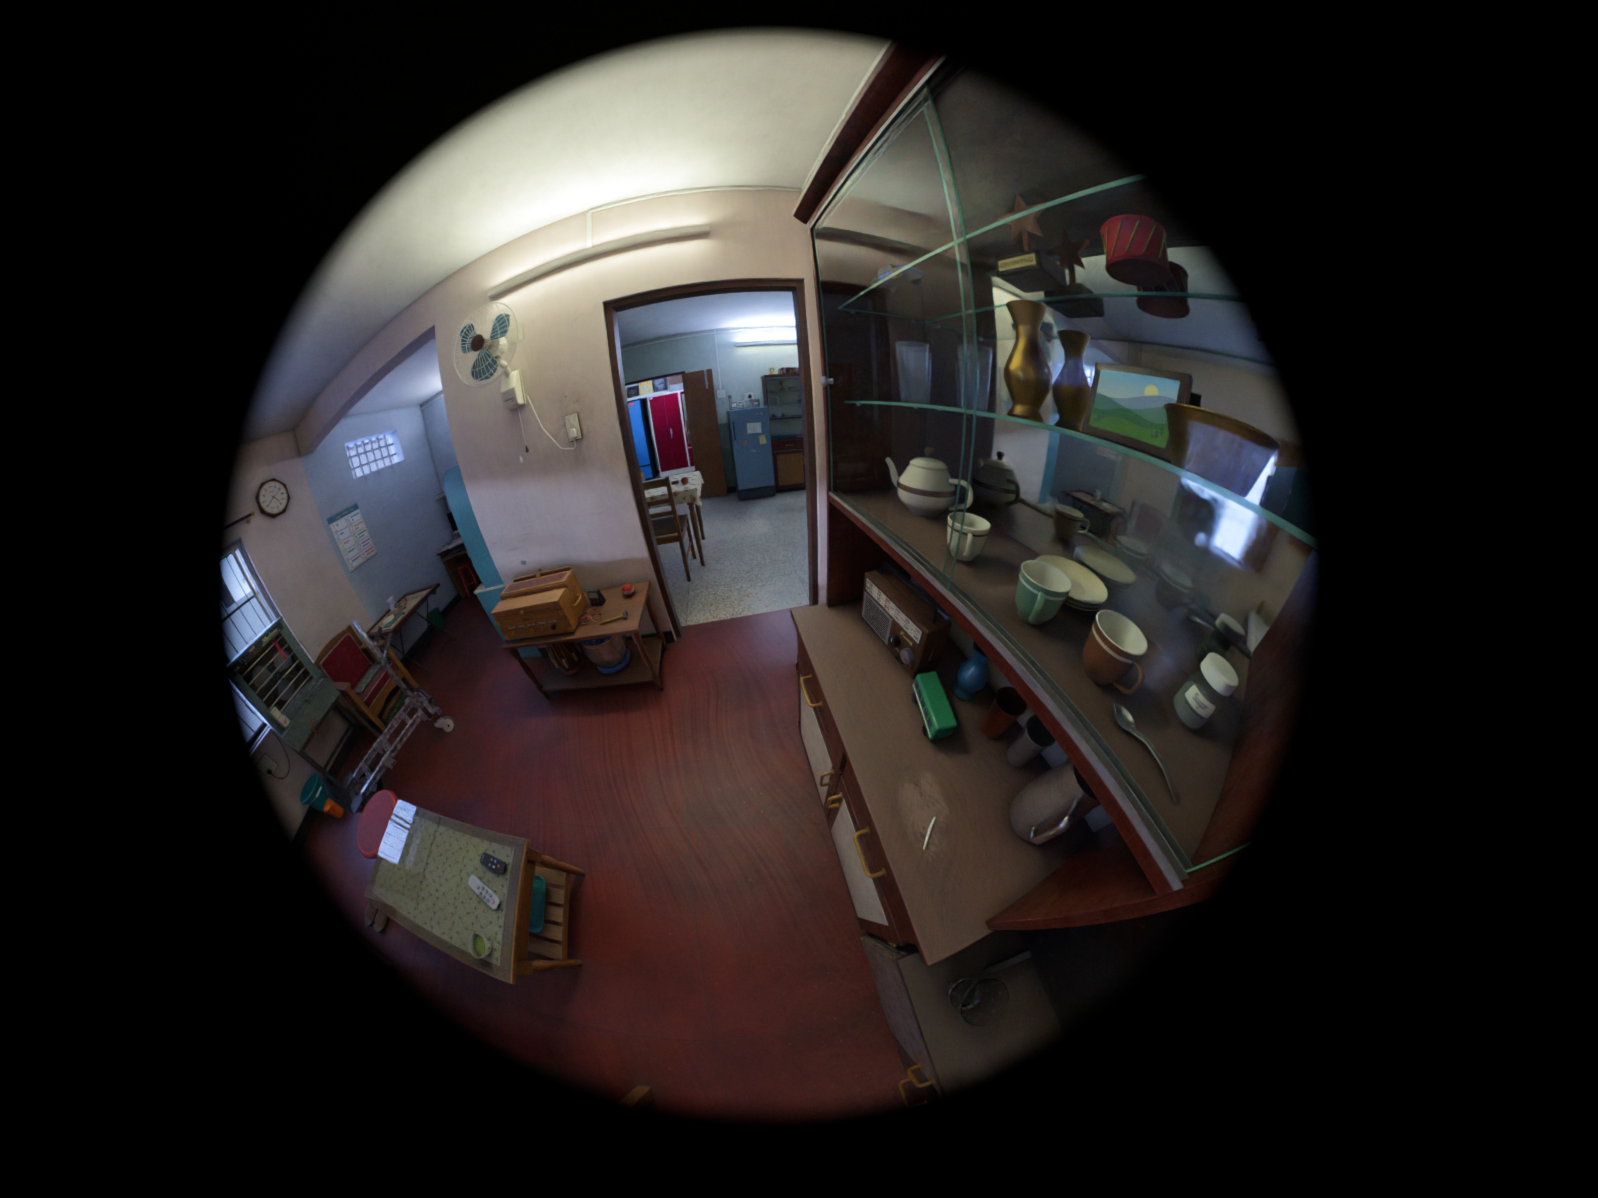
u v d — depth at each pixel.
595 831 0.910
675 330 3.280
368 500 1.268
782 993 0.377
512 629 1.272
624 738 1.365
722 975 0.439
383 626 1.282
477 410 1.008
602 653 1.524
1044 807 0.261
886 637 0.755
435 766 0.943
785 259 0.980
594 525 1.520
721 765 1.248
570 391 1.136
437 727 1.193
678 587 2.598
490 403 1.019
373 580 1.364
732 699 1.585
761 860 0.856
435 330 0.651
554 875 0.608
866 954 0.441
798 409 4.403
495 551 1.430
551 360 1.022
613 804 1.041
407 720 0.925
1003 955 0.172
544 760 1.187
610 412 1.247
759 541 3.237
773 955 0.513
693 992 0.368
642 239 0.776
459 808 0.790
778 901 0.704
